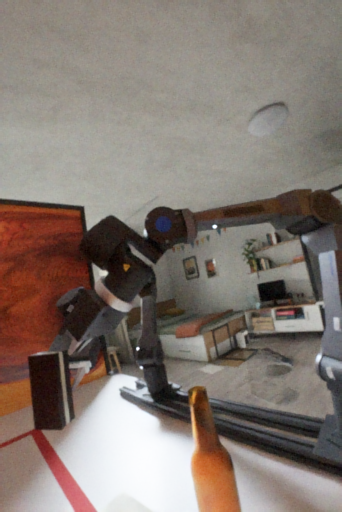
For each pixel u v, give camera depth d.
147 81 1.219
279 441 0.383
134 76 1.171
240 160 2.342
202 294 4.956
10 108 1.179
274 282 3.457
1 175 1.741
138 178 2.336
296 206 0.335
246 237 4.047
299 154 2.400
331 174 2.915
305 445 0.361
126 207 3.027
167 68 1.159
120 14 0.858
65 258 1.103
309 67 1.276
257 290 3.952
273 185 3.214
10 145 1.454
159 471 0.408
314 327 2.895
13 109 1.191
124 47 1.001
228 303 4.449
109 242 0.309
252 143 2.053
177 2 0.851
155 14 0.883
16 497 0.387
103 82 1.167
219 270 4.566
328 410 1.438
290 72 1.299
